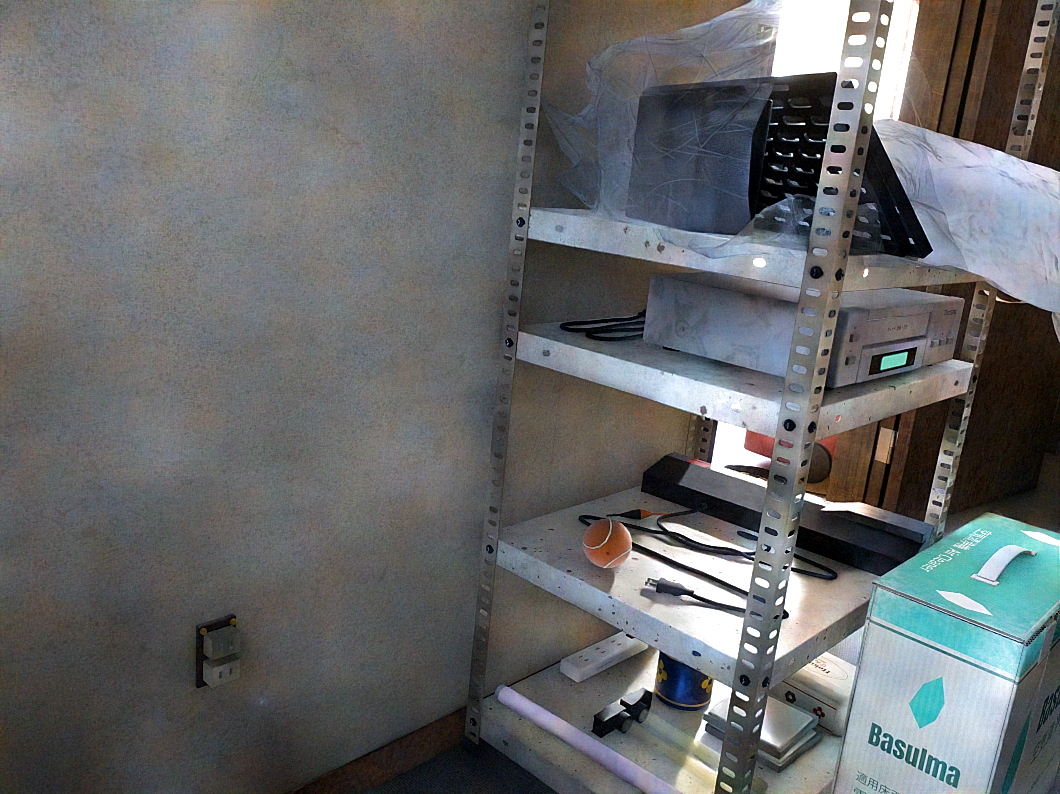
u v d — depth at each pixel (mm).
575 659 1531
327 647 1202
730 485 1519
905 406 1178
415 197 1128
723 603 1201
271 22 941
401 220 1121
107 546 950
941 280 1162
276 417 1060
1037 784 1366
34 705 934
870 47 880
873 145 946
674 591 1200
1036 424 2898
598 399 1496
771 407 999
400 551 1255
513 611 1469
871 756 1228
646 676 1549
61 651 941
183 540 1012
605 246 1132
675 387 1083
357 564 1205
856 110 896
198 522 1020
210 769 1113
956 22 2215
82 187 848
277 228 1003
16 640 905
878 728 1216
